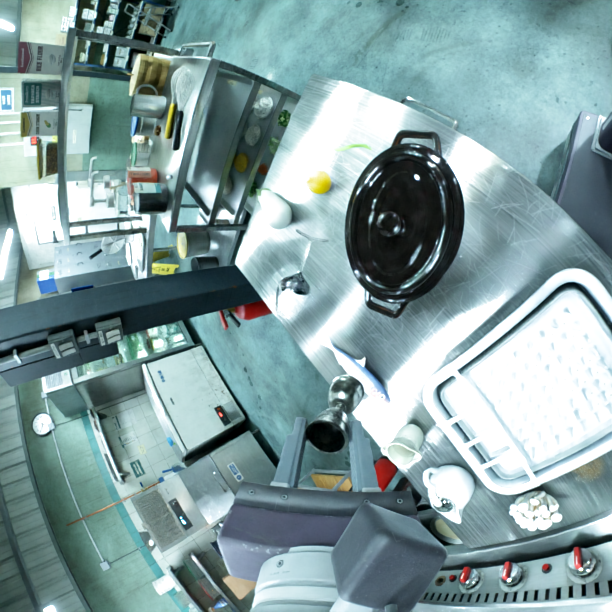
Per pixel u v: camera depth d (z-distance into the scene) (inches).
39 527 48.53
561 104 18.52
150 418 107.42
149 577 58.22
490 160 12.32
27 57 11.92
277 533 3.99
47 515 53.41
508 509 14.76
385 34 32.03
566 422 10.16
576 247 9.87
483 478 13.96
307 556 3.27
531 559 12.49
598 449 8.07
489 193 13.06
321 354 27.33
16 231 127.04
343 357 24.41
